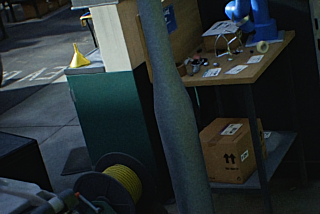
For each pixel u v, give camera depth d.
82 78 3.660
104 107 3.689
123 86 3.567
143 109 3.599
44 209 1.648
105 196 3.453
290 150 3.703
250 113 2.908
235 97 3.697
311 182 3.708
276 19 3.384
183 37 3.287
